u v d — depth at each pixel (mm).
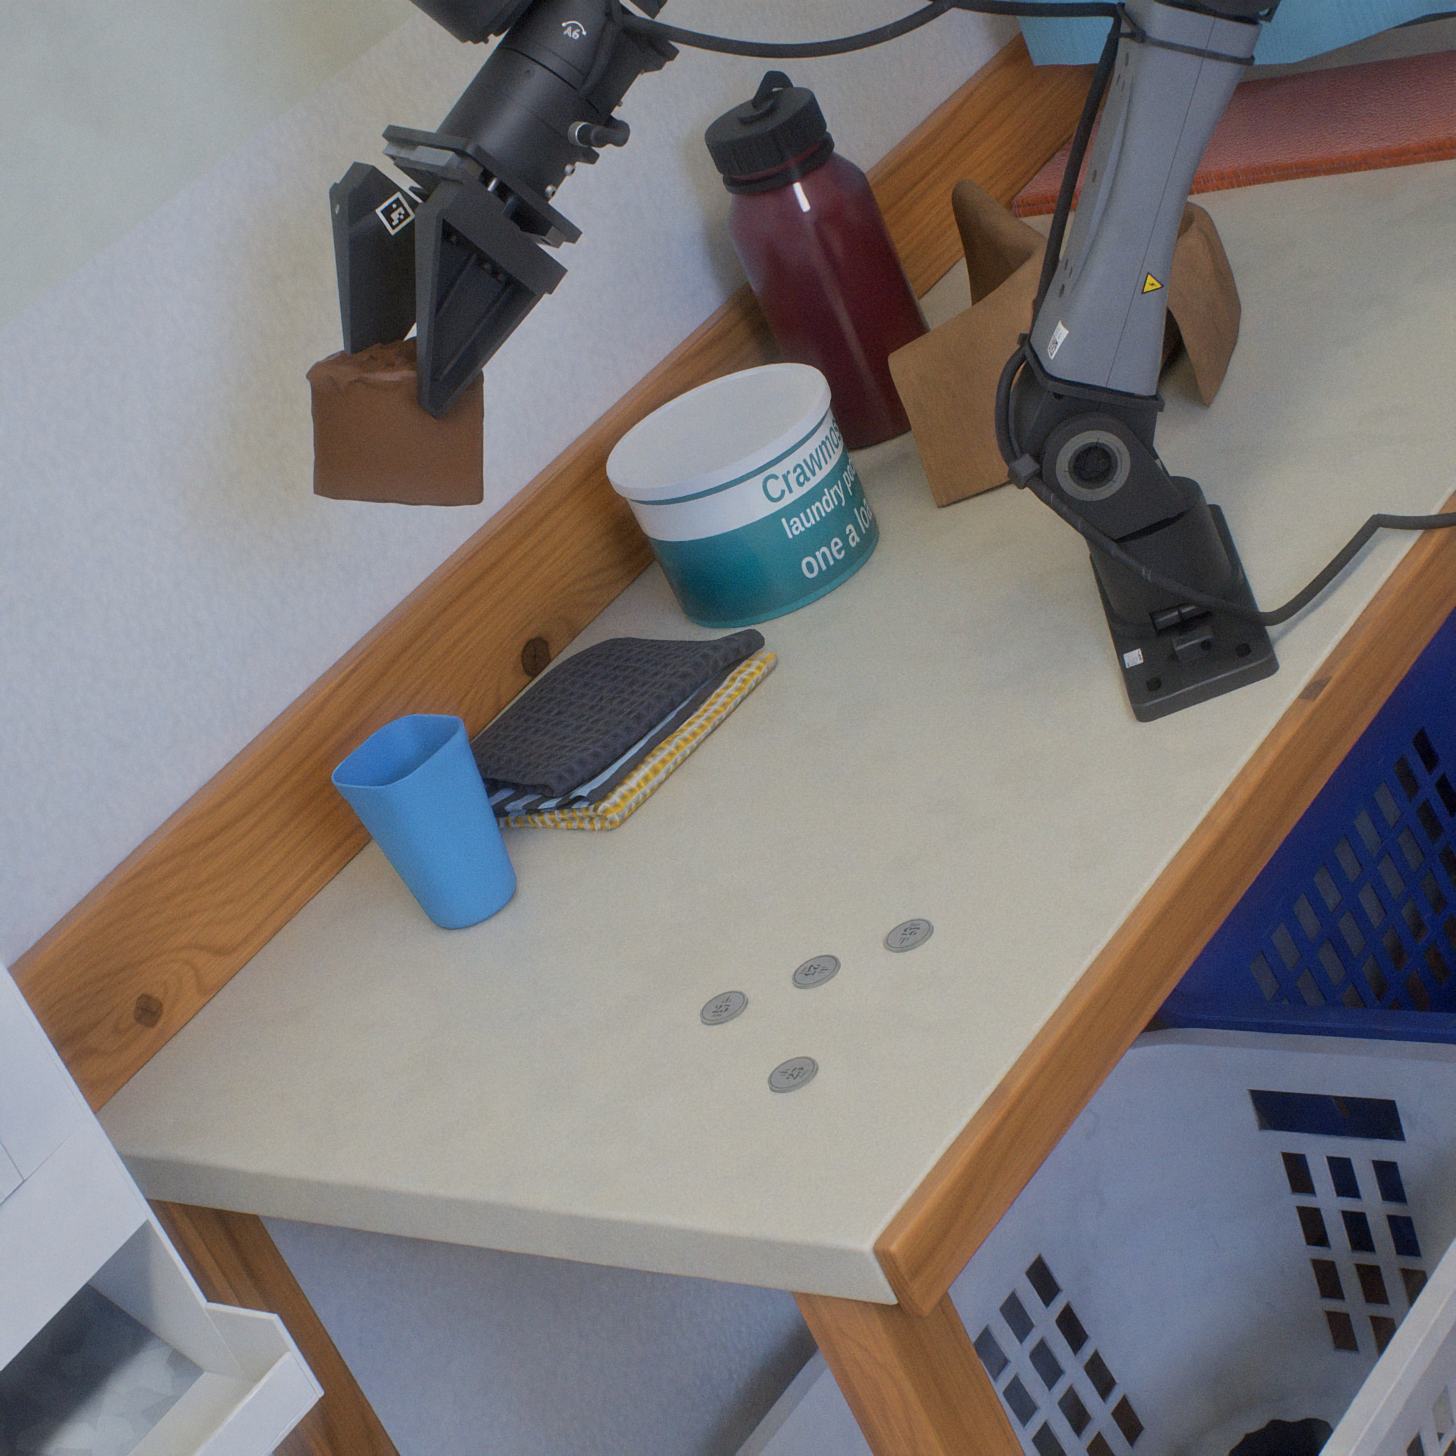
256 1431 1580
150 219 1849
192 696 1873
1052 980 1551
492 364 2042
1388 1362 1904
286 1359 1594
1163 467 1761
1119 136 1661
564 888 1809
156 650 1855
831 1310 1487
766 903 1712
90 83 1818
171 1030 1840
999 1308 2411
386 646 1955
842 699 1865
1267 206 2215
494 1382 2044
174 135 1861
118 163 1833
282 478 1921
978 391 2006
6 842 1781
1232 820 1612
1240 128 2322
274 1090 1749
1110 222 1669
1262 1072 2211
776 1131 1536
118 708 1835
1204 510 1751
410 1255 1994
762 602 1978
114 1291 1665
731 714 1903
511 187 1577
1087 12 1693
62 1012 1785
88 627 1820
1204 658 1723
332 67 1946
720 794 1829
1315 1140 2211
